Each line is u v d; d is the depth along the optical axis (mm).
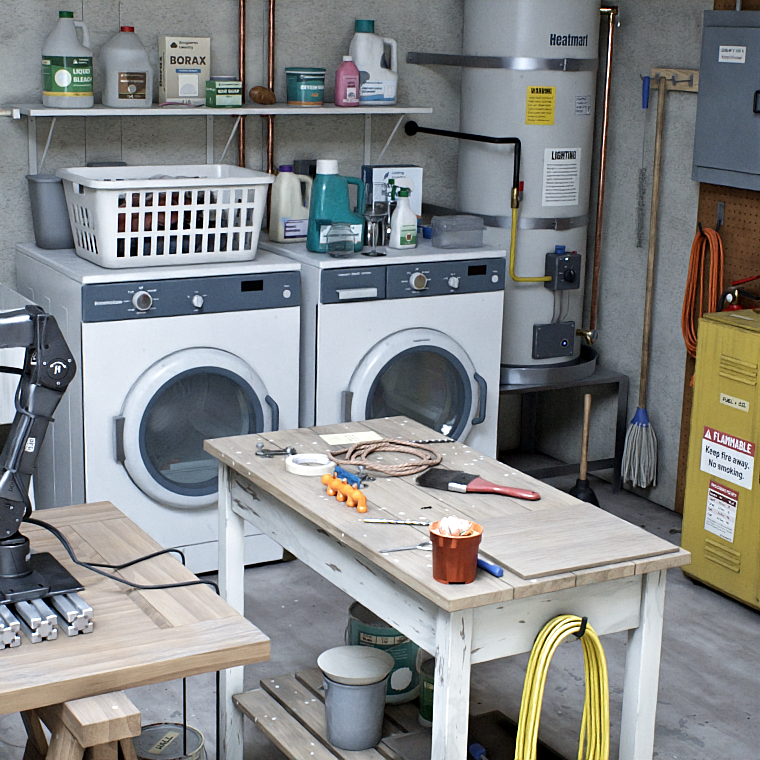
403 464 2976
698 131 4825
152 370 4255
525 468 5747
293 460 2988
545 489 2885
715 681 3910
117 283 4168
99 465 4266
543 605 2470
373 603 2617
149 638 2302
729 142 4703
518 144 4980
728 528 4367
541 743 2937
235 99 4778
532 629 2469
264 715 3161
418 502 2786
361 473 2931
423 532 2623
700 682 3902
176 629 2339
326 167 4593
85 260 4378
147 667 2213
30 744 3000
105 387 4222
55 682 2144
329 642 4089
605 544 2560
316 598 4398
